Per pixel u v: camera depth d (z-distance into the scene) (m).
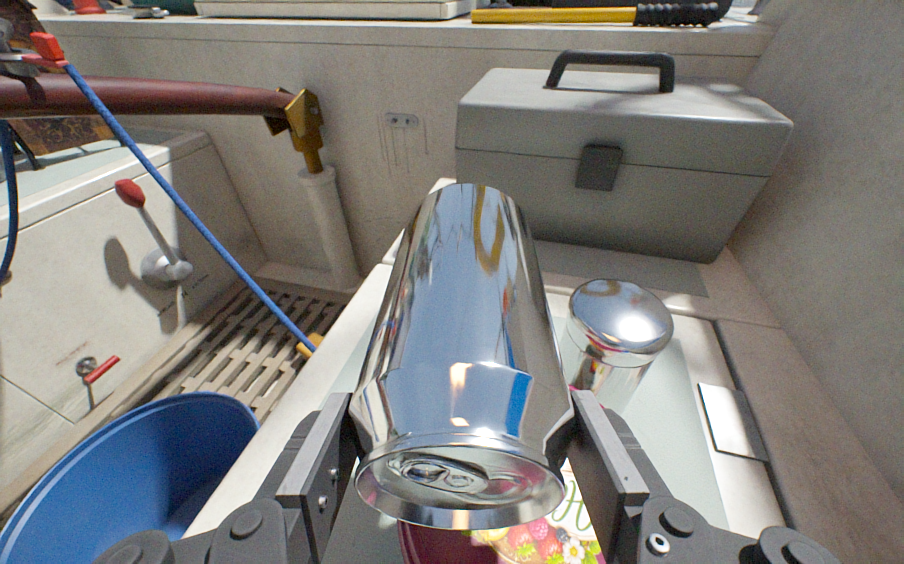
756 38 0.486
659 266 0.432
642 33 0.515
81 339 0.666
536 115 0.377
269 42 0.667
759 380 0.311
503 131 0.396
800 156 0.388
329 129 0.751
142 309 0.763
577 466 0.099
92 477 0.420
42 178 0.644
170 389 0.720
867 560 0.215
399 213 0.845
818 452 0.264
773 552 0.061
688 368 0.321
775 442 0.270
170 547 0.064
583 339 0.196
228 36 0.681
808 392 0.302
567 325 0.214
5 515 0.558
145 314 0.771
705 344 0.342
